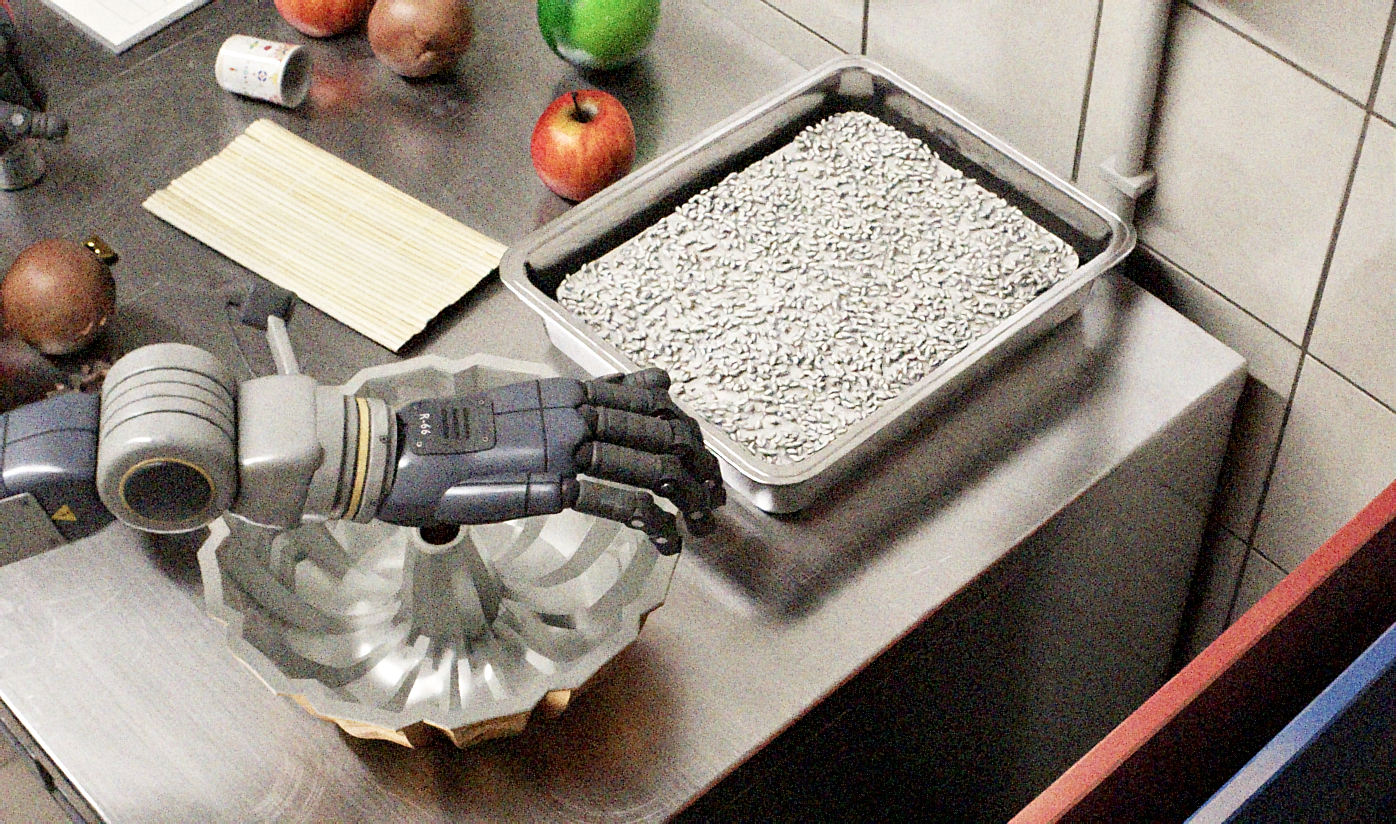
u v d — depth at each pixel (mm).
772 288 1291
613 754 1126
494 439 970
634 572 1139
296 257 1340
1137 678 1557
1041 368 1317
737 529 1226
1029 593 1294
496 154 1422
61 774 1103
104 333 1290
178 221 1356
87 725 1120
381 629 1154
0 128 1108
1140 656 1531
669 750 1130
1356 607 1120
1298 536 1450
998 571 1231
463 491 964
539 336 1315
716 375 1244
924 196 1351
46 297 1234
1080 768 962
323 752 1118
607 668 1090
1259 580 1509
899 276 1306
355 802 1100
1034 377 1312
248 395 951
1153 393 1309
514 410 982
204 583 1074
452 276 1332
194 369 930
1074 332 1338
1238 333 1374
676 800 1111
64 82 1492
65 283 1237
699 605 1191
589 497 972
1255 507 1466
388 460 956
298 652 1133
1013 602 1283
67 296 1239
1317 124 1215
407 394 1179
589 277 1295
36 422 924
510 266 1260
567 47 1418
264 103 1450
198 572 1189
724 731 1139
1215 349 1336
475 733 1062
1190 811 1115
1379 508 1067
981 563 1219
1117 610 1433
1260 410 1402
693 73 1484
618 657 1087
